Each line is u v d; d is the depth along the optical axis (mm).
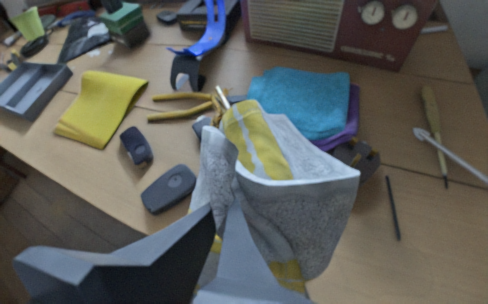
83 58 542
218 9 405
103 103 389
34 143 401
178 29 501
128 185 298
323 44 328
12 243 1280
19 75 586
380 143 244
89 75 421
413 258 173
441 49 297
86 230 1224
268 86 316
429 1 210
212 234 102
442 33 315
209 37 417
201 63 407
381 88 286
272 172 108
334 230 100
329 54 337
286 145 140
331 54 335
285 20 334
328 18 293
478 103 235
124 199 288
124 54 495
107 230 1197
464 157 206
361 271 181
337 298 174
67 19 728
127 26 460
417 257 173
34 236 1275
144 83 407
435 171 208
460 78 261
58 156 363
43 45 662
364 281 176
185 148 311
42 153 378
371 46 288
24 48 663
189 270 84
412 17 222
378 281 172
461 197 187
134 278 58
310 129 258
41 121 435
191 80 349
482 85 390
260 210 106
